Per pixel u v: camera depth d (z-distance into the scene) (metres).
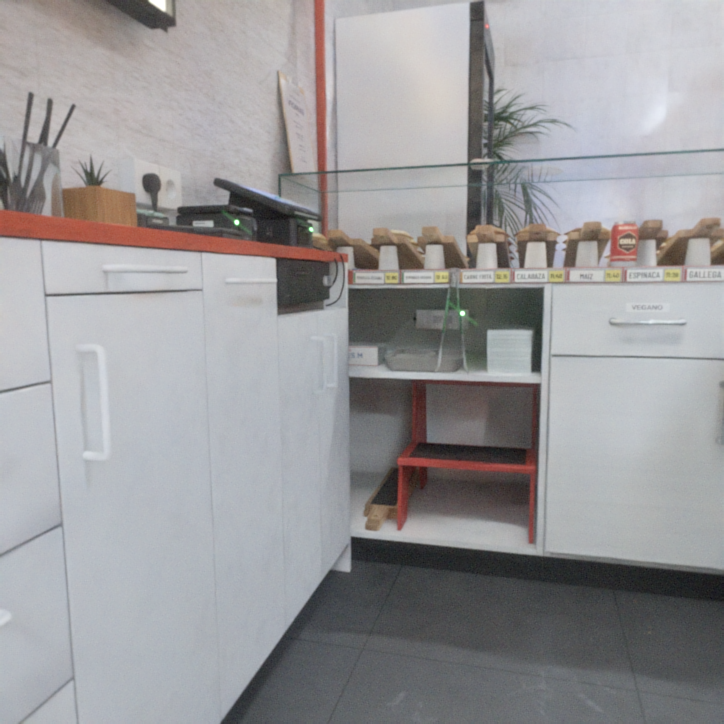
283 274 1.330
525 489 2.253
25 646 0.675
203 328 1.018
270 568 1.309
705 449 1.588
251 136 1.816
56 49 1.081
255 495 1.228
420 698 1.316
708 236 1.663
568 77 3.257
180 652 0.978
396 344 2.355
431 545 1.889
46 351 0.692
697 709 1.275
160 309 0.900
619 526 1.669
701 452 1.591
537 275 1.649
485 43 2.451
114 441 0.809
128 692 0.853
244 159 1.778
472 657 1.456
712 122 3.112
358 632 1.564
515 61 3.315
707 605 1.677
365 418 2.427
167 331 0.919
